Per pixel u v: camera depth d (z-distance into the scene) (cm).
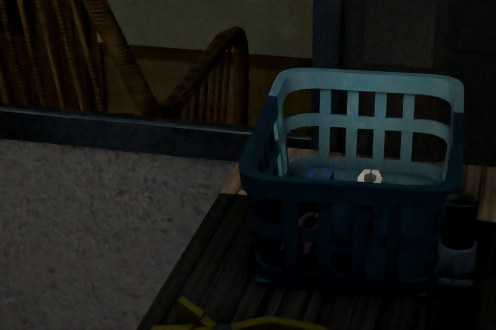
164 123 130.8
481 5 108.3
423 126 85.7
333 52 113.7
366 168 87.7
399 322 68.7
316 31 113.2
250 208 72.3
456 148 72.1
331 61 114.2
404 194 66.9
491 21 108.8
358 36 112.8
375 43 112.7
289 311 70.0
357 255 70.0
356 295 71.6
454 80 83.4
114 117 132.6
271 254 75.8
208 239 78.6
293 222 69.5
